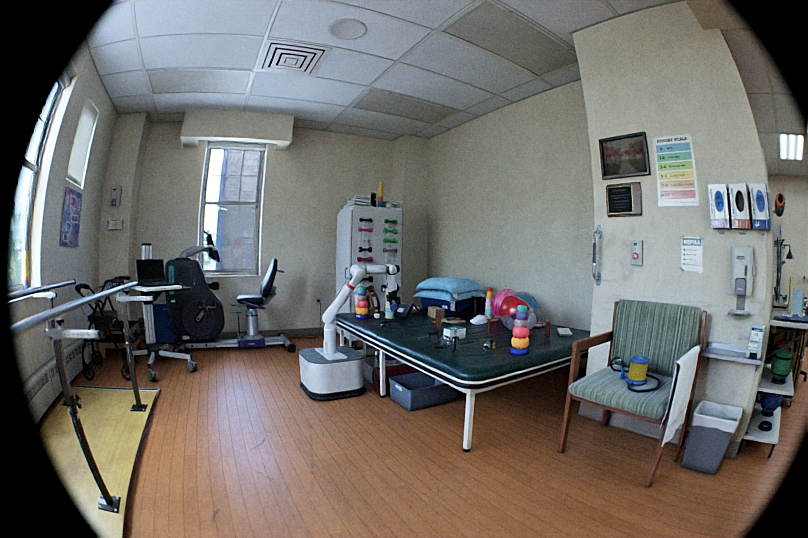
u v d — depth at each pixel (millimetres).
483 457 1730
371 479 1504
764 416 1231
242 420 1966
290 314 4517
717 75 1177
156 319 3459
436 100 3671
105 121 2295
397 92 3466
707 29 1097
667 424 1149
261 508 1146
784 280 3493
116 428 1331
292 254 4493
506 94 3388
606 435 1827
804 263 3021
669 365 1495
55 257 1589
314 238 4642
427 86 3315
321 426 2046
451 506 1300
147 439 1412
